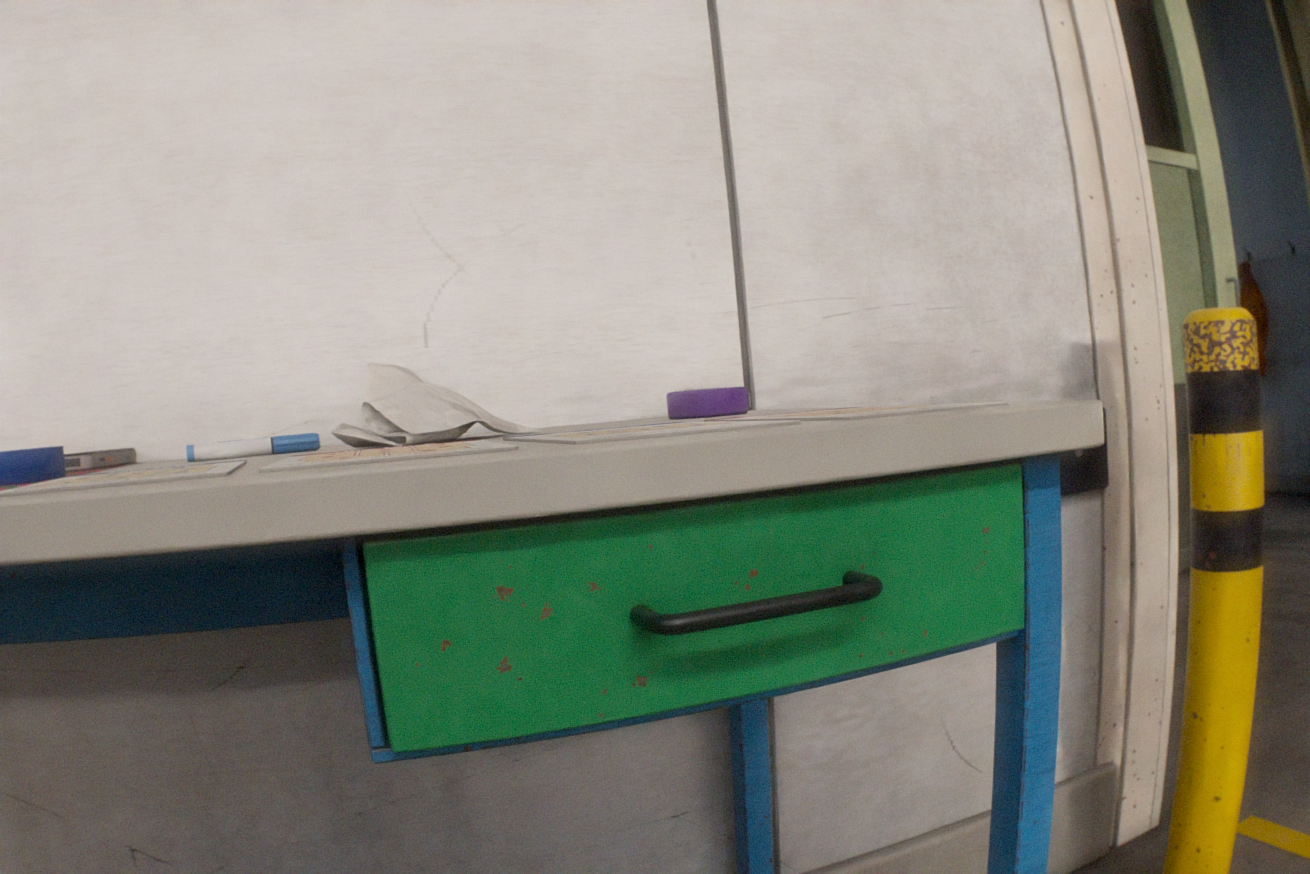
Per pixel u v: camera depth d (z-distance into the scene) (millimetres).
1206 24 5279
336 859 1069
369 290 1084
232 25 1014
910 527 592
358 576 500
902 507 590
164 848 993
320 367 1066
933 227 1346
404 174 1095
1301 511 4508
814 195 1278
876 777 1326
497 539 506
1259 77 4951
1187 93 3581
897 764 1338
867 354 1307
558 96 1156
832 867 1283
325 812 1066
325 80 1058
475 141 1123
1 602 889
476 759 1130
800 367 1271
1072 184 1448
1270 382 5305
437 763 1114
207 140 1012
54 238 950
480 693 503
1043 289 1421
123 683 984
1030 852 654
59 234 952
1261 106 4996
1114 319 1464
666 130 1205
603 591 525
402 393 811
